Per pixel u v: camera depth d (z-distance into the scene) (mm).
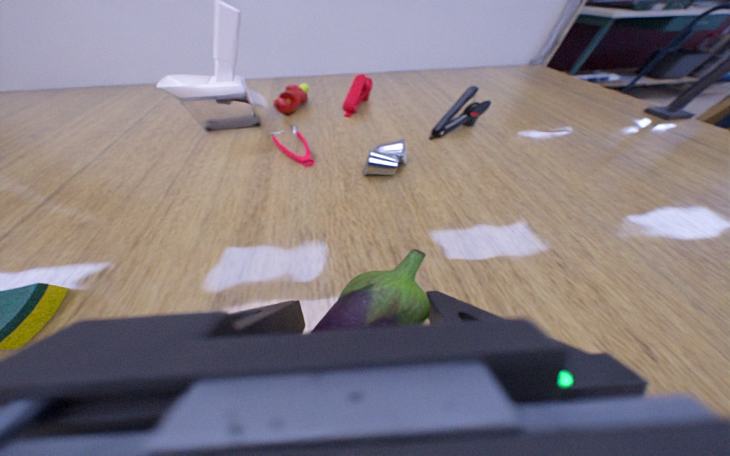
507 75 742
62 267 257
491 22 703
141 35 625
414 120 513
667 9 1706
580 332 202
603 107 549
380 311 69
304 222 300
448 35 719
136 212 317
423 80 717
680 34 1090
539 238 276
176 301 227
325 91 658
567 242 271
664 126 476
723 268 244
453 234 282
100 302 228
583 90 634
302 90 547
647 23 1919
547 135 456
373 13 647
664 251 260
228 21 356
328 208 317
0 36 591
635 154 403
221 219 305
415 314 72
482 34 729
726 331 201
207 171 384
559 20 717
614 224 290
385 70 789
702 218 295
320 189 347
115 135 482
